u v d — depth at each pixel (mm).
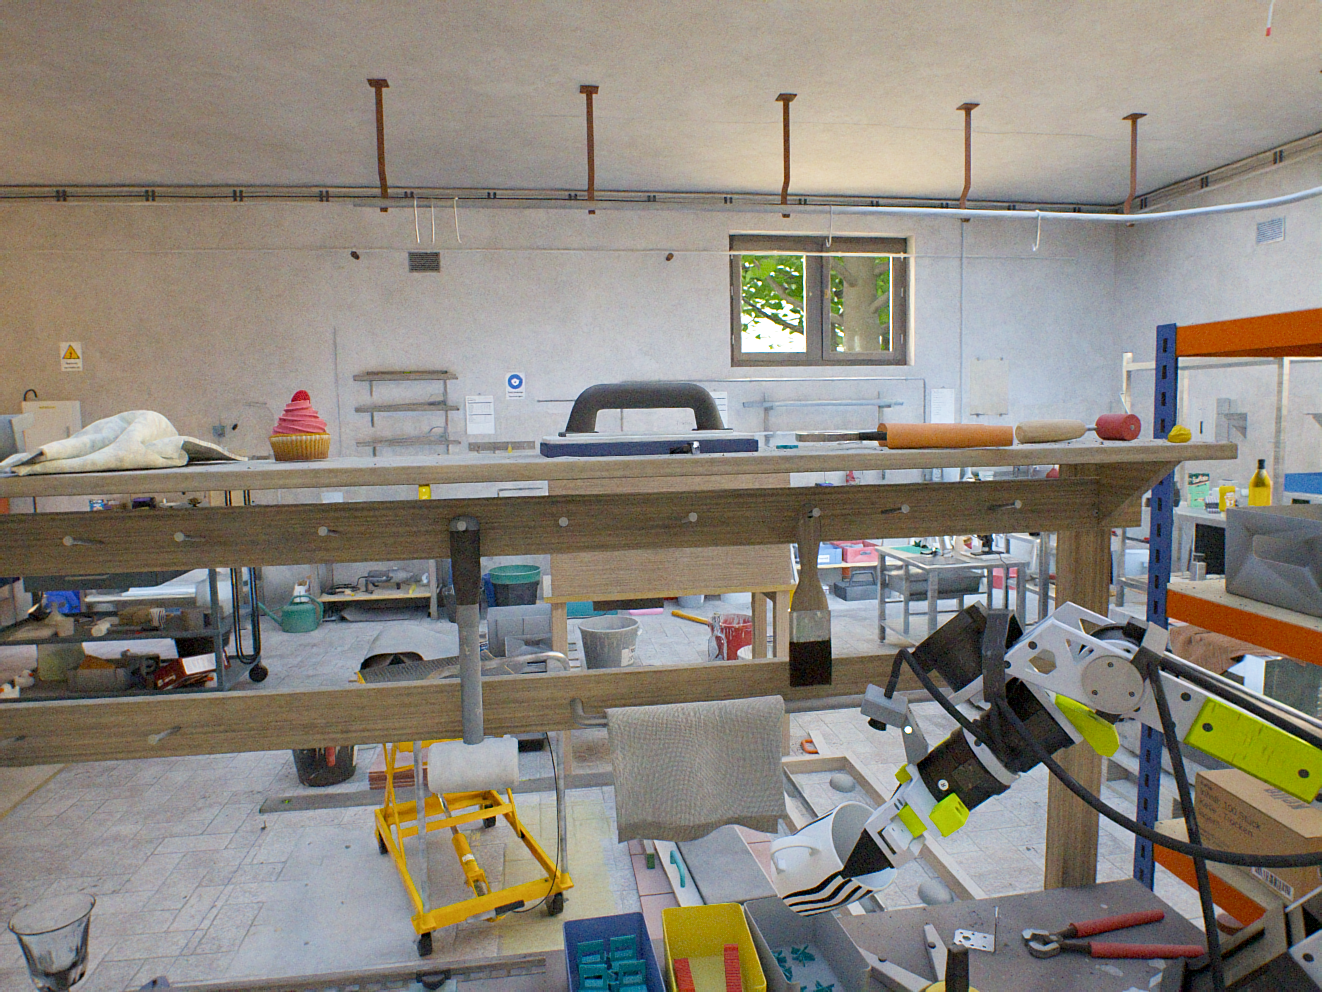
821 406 7006
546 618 4700
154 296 6129
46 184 5890
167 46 3791
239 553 946
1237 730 569
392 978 1013
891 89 4551
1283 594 1053
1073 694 626
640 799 970
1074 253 7236
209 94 4381
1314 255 5367
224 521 941
